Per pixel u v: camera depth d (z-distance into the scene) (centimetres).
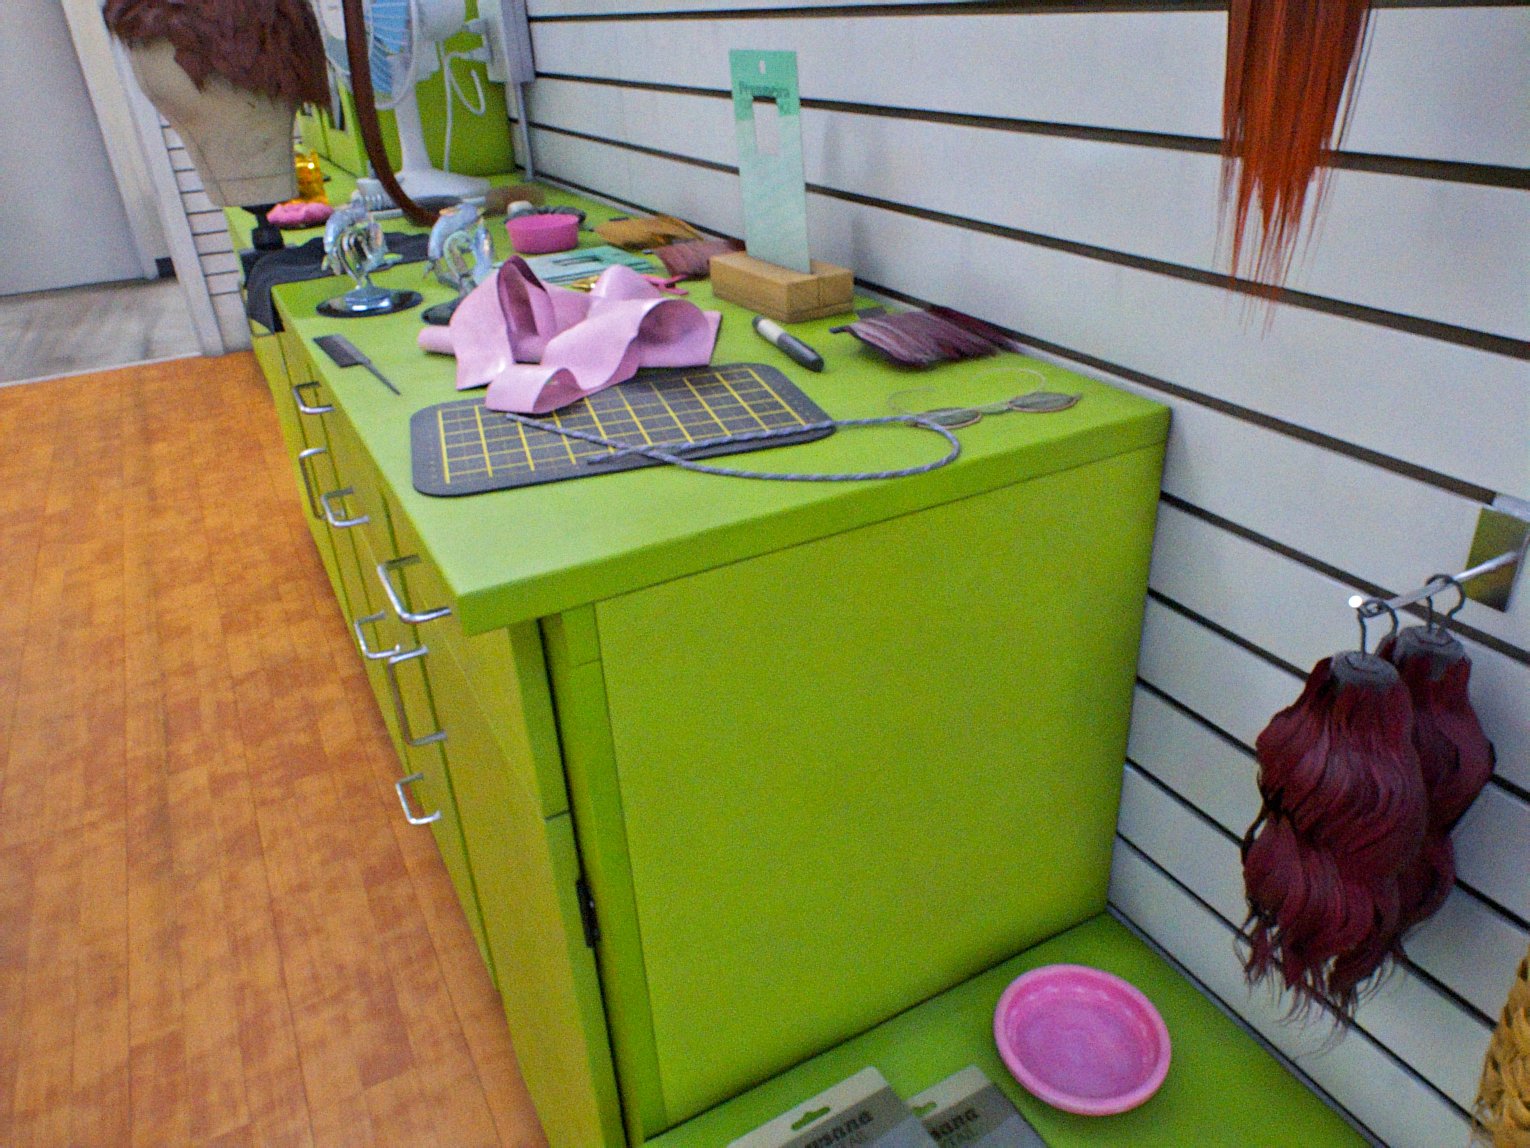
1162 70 66.8
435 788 135.1
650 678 61.4
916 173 91.2
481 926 128.9
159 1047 141.5
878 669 69.6
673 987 72.2
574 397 78.7
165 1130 130.8
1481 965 63.3
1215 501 71.9
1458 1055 66.3
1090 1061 79.6
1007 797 81.2
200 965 153.5
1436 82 53.0
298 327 102.1
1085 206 75.3
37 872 172.1
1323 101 44.9
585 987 74.4
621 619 58.9
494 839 92.8
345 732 202.0
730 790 67.6
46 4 515.8
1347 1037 73.8
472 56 171.4
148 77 117.0
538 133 176.5
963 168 85.7
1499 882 60.9
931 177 89.5
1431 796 54.6
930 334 84.4
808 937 76.7
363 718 205.8
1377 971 70.1
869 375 81.5
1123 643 80.5
